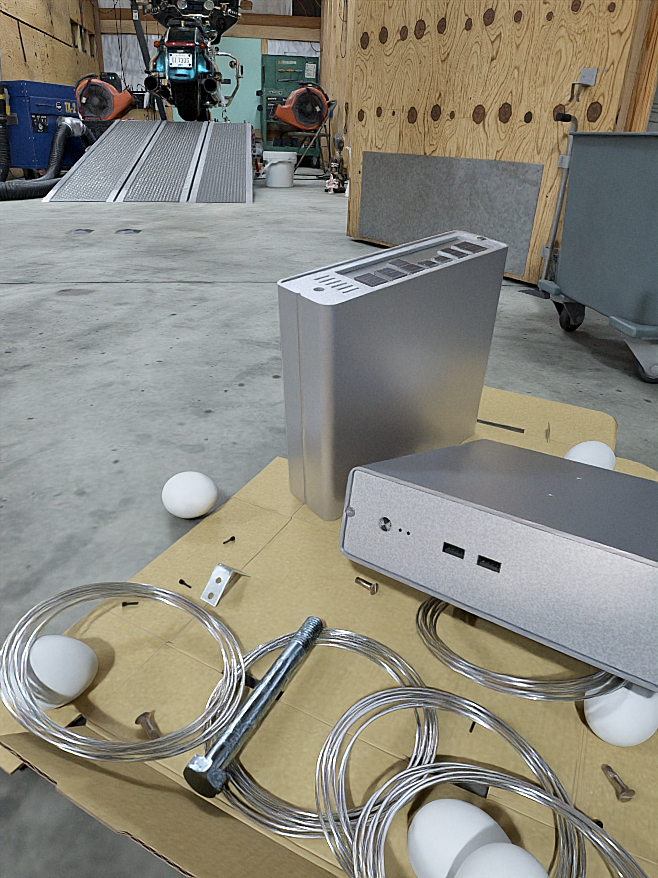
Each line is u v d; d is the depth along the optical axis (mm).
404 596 433
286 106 5519
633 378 886
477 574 319
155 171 3398
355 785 296
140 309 1117
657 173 731
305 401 457
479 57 1368
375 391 467
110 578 441
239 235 2007
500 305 1259
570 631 288
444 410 558
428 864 234
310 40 7106
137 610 404
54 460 595
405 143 1651
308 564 461
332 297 403
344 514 373
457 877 212
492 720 327
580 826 262
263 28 6972
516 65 1293
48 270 1415
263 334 1001
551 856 266
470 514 318
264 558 465
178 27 4344
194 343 945
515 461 444
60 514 512
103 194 3011
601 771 308
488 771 290
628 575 268
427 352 491
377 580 448
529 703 349
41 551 465
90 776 255
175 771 297
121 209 2633
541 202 1341
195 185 3206
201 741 293
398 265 459
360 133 1798
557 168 1283
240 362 874
